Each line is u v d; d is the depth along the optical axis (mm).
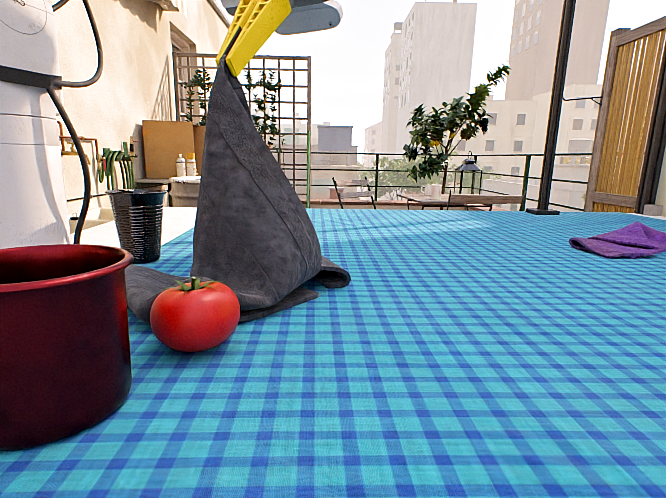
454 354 304
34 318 188
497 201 2430
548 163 1093
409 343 321
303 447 204
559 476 190
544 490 182
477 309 397
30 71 470
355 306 398
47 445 204
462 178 2951
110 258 251
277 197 380
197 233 391
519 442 212
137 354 296
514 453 204
